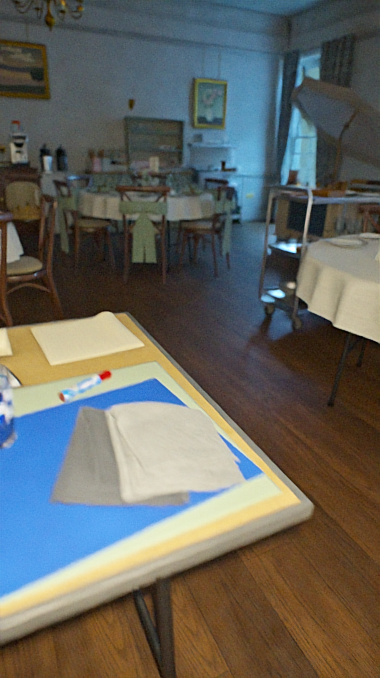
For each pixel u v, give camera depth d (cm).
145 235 384.2
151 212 374.0
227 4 631.2
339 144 503.3
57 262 474.7
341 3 597.8
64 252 449.8
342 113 521.8
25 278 258.4
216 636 111.5
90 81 613.5
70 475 52.2
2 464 58.1
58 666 104.1
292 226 546.6
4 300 212.5
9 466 57.7
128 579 43.9
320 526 145.6
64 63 591.8
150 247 389.1
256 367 253.2
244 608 118.6
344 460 177.6
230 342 285.7
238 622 115.0
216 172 695.3
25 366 85.4
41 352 91.4
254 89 722.4
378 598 122.3
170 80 659.5
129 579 44.0
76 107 618.2
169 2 610.6
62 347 92.9
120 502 50.4
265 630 113.2
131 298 365.6
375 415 209.3
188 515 51.3
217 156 738.8
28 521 49.3
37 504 51.7
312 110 539.4
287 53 706.3
